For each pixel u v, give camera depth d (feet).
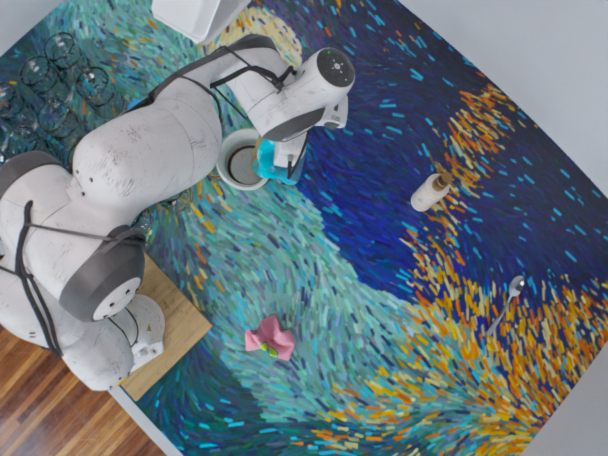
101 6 4.126
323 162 3.871
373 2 4.185
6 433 5.756
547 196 3.872
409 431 3.490
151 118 1.573
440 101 4.006
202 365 3.549
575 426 3.134
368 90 4.004
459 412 3.523
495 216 3.825
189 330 3.547
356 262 3.726
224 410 3.490
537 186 3.886
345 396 3.532
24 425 5.791
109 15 4.106
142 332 3.165
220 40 4.066
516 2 3.133
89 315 1.486
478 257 3.757
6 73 3.979
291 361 3.573
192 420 3.468
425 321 3.652
